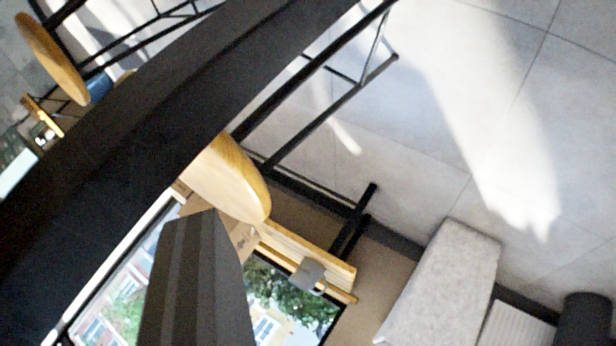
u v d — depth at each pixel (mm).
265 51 157
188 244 58
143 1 1377
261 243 1780
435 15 700
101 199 106
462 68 768
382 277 1612
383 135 1180
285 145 612
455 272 1165
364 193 1448
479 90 785
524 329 1269
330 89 1154
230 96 150
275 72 174
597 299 1017
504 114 788
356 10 823
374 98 1059
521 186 934
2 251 82
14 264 80
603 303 995
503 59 674
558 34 539
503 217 1102
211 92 137
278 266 1850
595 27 471
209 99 138
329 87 1148
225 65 137
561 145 729
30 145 2524
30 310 89
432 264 1197
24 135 2686
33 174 102
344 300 1619
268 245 1782
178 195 1690
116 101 121
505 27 611
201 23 152
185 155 140
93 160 102
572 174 765
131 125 111
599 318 961
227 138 354
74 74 626
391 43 845
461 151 997
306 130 641
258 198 405
